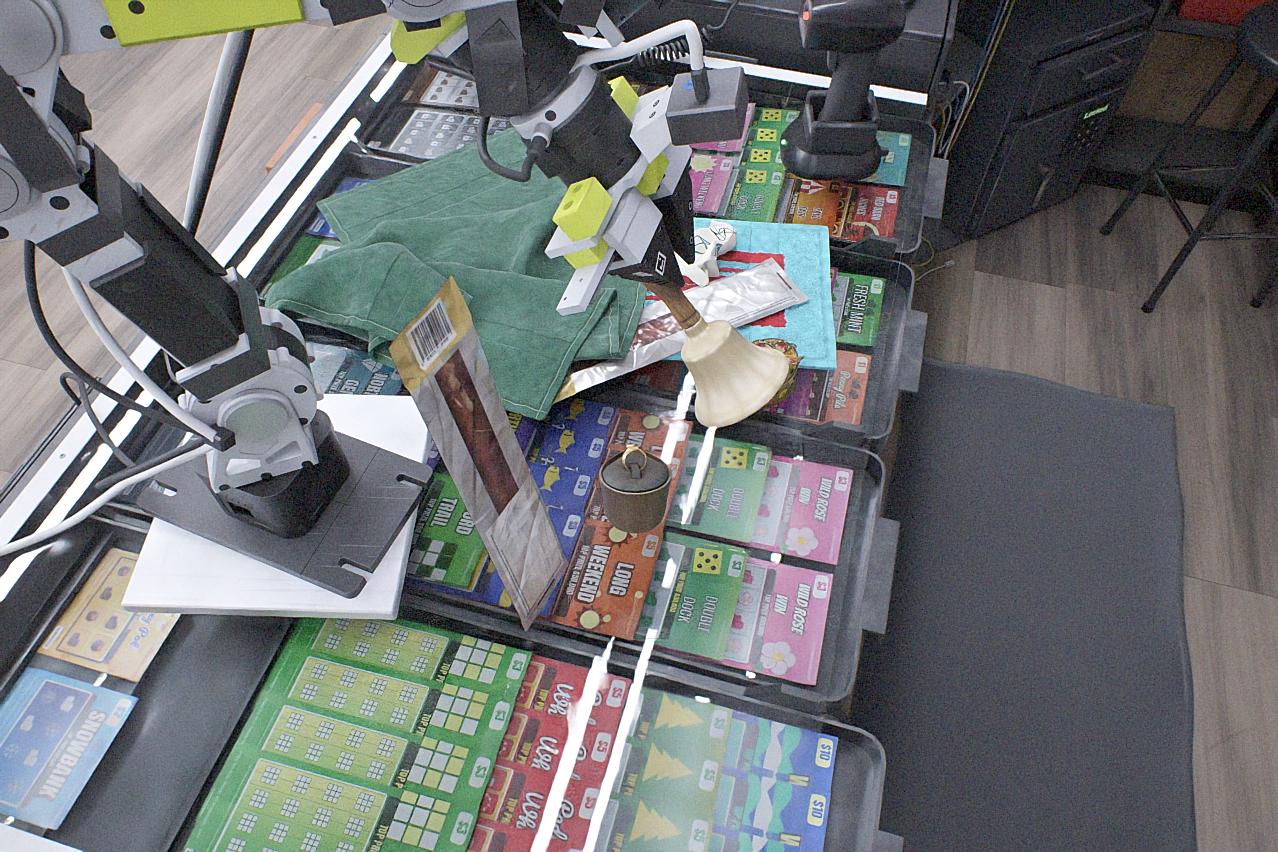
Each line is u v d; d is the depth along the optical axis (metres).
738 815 0.675
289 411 0.641
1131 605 1.816
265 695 0.734
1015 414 2.090
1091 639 1.776
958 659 1.749
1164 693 1.709
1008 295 2.323
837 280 1.009
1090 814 1.587
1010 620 1.797
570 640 0.748
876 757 0.703
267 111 2.732
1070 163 2.375
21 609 0.784
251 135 2.664
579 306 0.547
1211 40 2.382
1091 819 1.582
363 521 0.744
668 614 0.771
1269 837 1.574
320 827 0.670
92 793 0.693
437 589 0.782
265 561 0.726
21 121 0.425
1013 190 2.330
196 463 0.697
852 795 0.699
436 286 0.878
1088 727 1.676
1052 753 1.648
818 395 0.914
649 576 0.781
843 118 1.003
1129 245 2.436
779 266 0.944
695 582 0.787
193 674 0.748
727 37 1.182
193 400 0.611
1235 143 2.535
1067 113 2.191
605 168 0.558
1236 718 1.695
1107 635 1.781
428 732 0.707
